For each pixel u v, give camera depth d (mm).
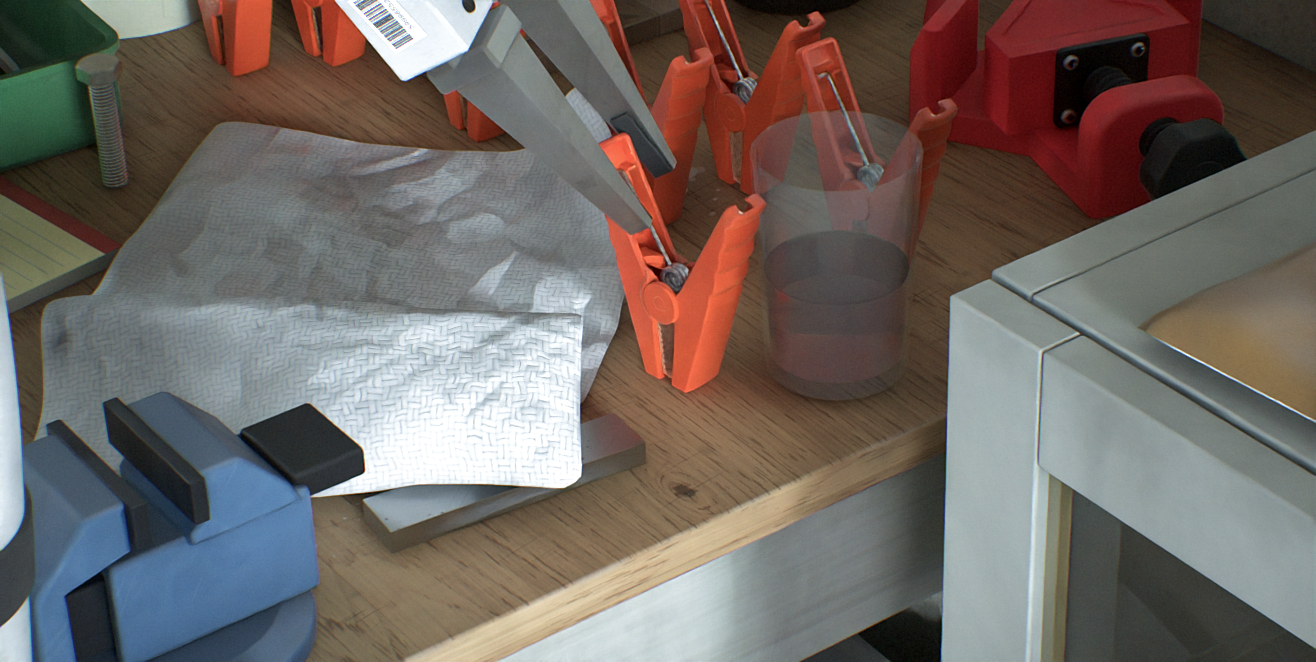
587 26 1183
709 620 1266
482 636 1087
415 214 1333
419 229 1320
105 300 1219
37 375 1237
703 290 1173
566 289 1265
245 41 1443
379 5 1097
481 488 1141
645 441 1182
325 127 1411
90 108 1389
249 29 1439
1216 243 1006
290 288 1283
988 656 1041
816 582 1298
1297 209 1023
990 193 1339
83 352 1208
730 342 1241
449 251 1303
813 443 1177
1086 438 951
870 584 1321
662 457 1172
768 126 1312
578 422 1137
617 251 1204
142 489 1059
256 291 1282
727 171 1349
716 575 1257
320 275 1291
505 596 1100
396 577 1111
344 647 1077
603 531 1132
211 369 1179
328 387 1147
